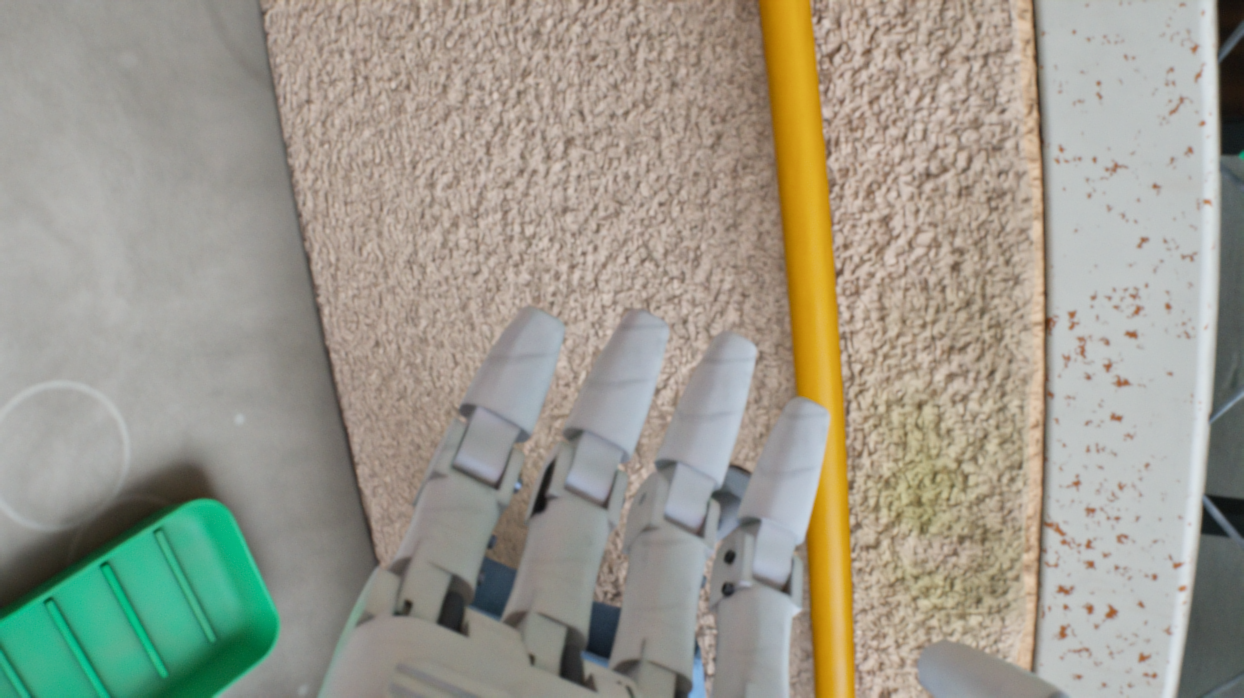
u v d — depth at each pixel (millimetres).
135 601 402
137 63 388
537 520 159
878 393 305
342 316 477
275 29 442
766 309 322
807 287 287
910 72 266
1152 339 250
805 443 187
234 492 446
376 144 420
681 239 335
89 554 378
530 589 145
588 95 340
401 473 487
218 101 424
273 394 462
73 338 376
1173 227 238
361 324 468
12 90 345
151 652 404
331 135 439
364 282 456
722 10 297
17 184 350
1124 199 244
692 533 175
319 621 491
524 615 142
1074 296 261
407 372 457
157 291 407
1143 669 278
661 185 333
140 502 405
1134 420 260
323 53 425
